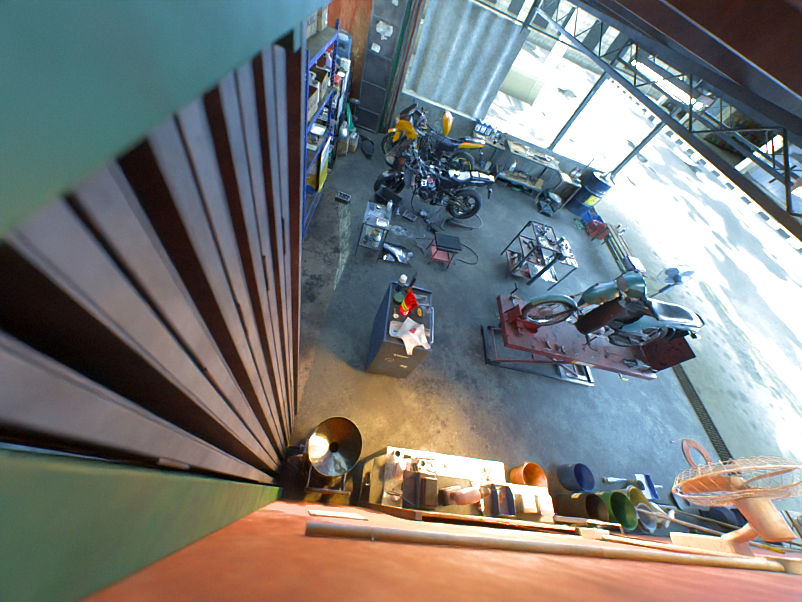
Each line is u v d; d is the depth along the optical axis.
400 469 1.708
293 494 2.330
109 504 0.168
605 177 6.393
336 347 3.162
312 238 3.966
